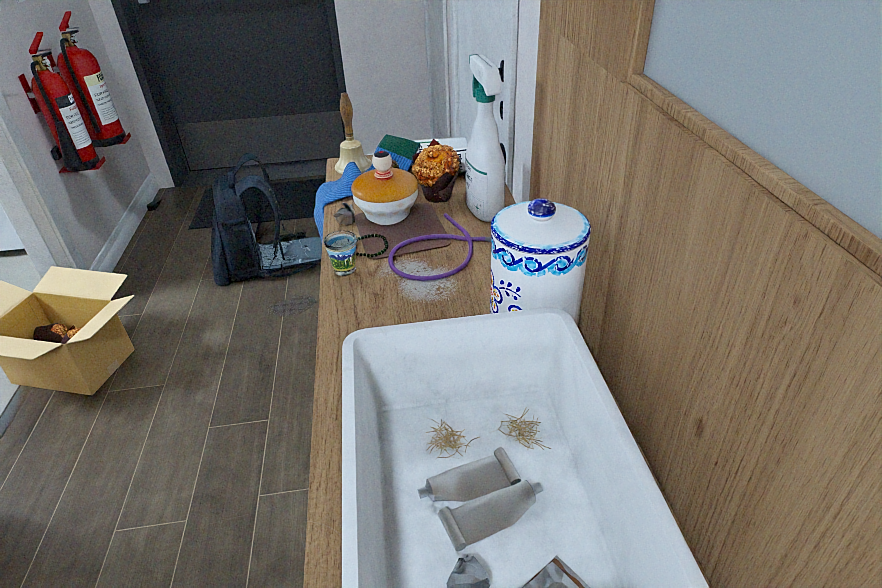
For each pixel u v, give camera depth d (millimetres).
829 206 377
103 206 2653
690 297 537
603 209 724
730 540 515
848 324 353
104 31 2812
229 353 2163
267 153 3457
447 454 640
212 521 1608
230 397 1982
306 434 1842
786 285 405
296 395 1980
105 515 1634
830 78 370
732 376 483
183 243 2813
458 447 644
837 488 378
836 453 375
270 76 3206
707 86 505
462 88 2136
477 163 999
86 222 2485
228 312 2363
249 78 3196
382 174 1014
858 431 355
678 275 555
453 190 1159
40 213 2178
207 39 3053
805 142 398
